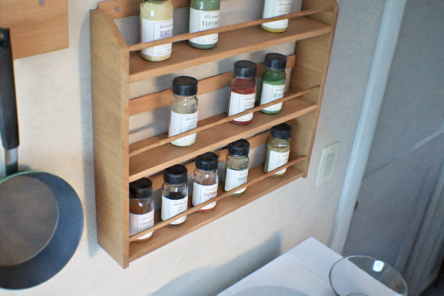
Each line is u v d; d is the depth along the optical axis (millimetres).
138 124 838
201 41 778
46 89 696
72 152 771
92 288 928
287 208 1292
